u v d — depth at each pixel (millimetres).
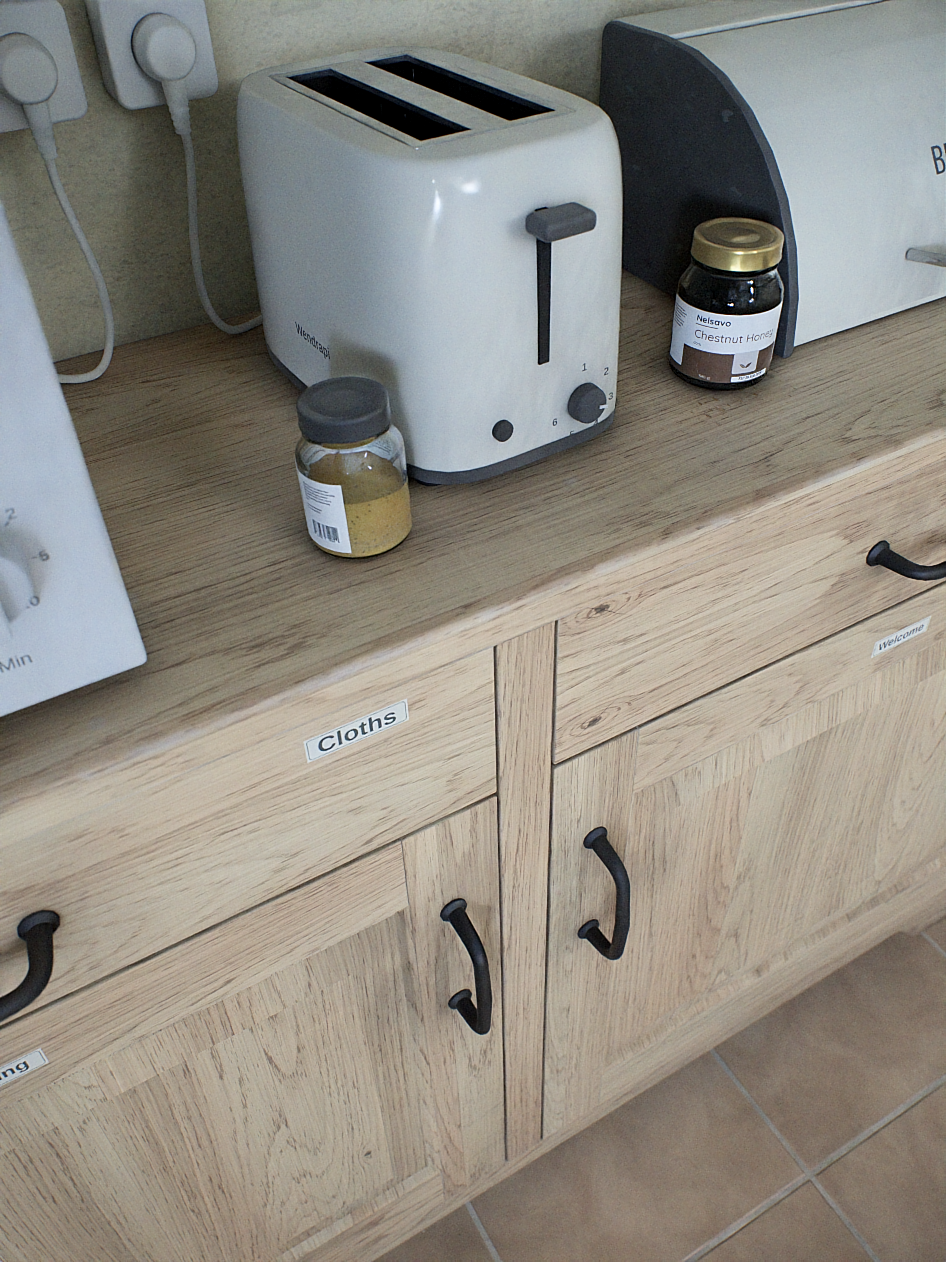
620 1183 1127
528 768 679
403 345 583
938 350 759
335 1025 741
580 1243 1084
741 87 721
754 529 630
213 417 717
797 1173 1129
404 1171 952
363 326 603
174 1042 662
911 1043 1234
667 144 781
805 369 743
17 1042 579
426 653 545
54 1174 671
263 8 738
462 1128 953
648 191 818
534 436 637
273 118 612
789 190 713
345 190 562
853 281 755
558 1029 936
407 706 583
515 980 840
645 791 789
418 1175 978
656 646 674
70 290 780
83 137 727
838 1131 1161
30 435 415
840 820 995
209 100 754
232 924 616
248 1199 824
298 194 611
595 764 717
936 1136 1154
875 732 922
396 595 566
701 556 618
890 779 1000
